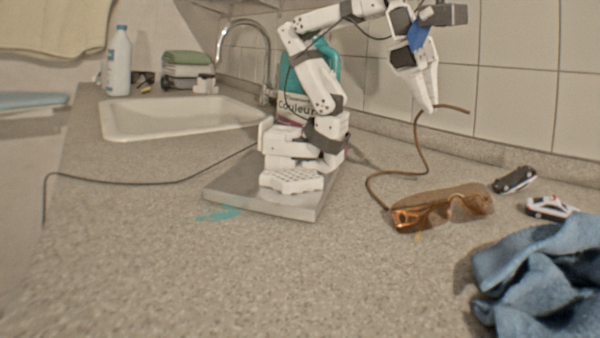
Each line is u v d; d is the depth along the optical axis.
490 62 0.533
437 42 0.615
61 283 0.177
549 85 0.456
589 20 0.418
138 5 1.172
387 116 0.691
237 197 0.323
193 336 0.153
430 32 0.629
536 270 0.178
